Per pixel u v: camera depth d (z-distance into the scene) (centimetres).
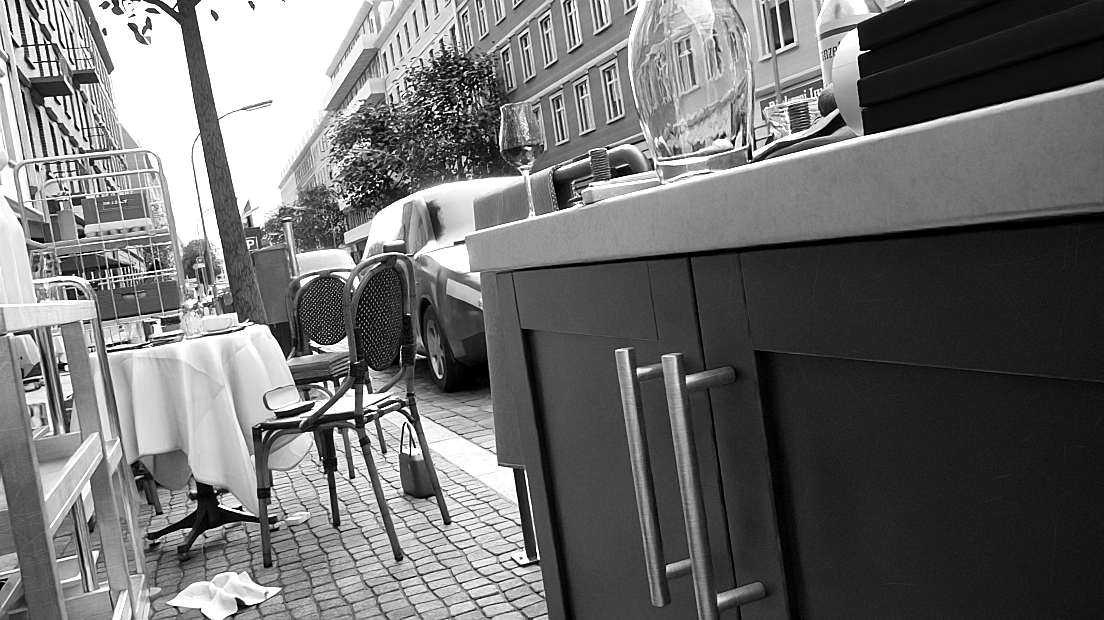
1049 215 30.0
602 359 73.2
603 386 73.9
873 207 37.5
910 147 35.0
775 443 52.0
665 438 65.0
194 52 701.2
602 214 62.1
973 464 38.4
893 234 42.6
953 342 37.4
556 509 89.9
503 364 253.5
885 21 35.9
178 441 318.8
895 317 40.3
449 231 687.0
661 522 67.9
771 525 52.5
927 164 34.4
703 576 52.8
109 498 151.1
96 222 471.5
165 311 466.0
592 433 77.8
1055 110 29.0
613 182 90.1
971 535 39.1
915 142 34.8
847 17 95.1
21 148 2368.4
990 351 35.7
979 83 32.0
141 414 306.1
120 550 151.8
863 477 45.2
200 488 341.0
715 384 53.1
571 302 75.5
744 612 57.1
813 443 48.6
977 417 37.8
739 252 51.2
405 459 364.1
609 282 67.9
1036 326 33.5
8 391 94.1
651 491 58.5
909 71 34.6
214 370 314.6
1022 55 29.8
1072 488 34.0
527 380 89.5
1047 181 29.7
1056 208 29.6
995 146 31.4
